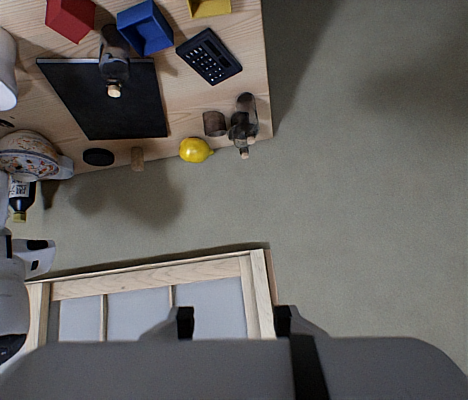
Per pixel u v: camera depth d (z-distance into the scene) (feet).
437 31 2.568
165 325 0.566
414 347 0.465
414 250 2.098
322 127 2.475
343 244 2.183
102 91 1.680
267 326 2.015
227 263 2.310
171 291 2.336
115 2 1.237
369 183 2.282
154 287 2.379
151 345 0.468
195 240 2.364
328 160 2.385
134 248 2.424
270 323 2.017
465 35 2.516
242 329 2.228
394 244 2.130
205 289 2.354
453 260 2.043
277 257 2.229
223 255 2.210
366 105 2.471
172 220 2.443
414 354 0.450
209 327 2.268
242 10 1.344
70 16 1.127
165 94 1.819
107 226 2.518
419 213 2.164
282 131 2.521
